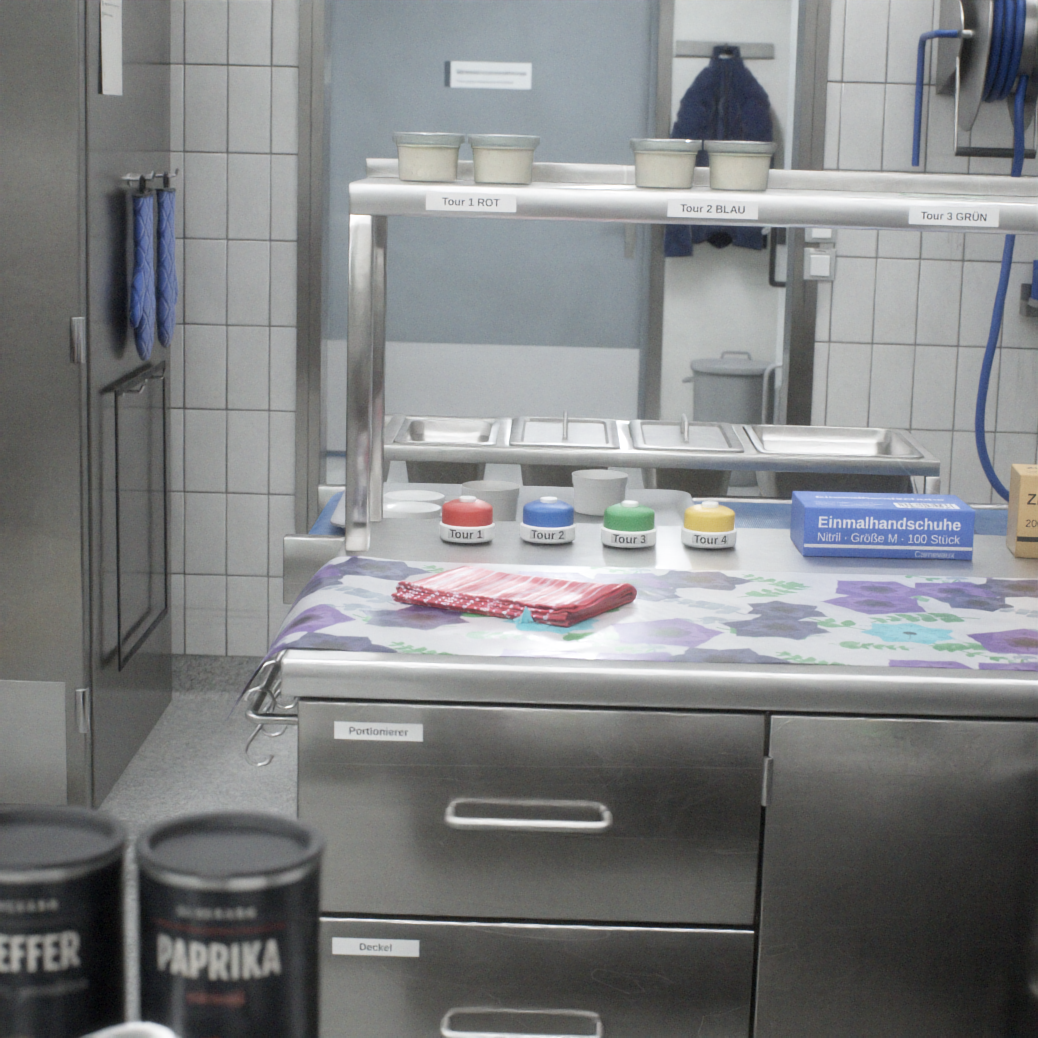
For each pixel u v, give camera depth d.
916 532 2.766
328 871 2.230
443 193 2.637
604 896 2.230
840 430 3.731
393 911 2.237
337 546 2.986
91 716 4.449
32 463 4.283
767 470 3.411
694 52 8.833
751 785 2.205
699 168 2.857
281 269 5.201
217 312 5.223
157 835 1.097
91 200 4.273
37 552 4.316
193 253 5.198
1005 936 2.231
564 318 9.128
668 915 2.233
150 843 1.086
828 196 2.633
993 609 2.488
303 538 2.985
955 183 2.855
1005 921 2.228
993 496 5.273
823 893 2.225
